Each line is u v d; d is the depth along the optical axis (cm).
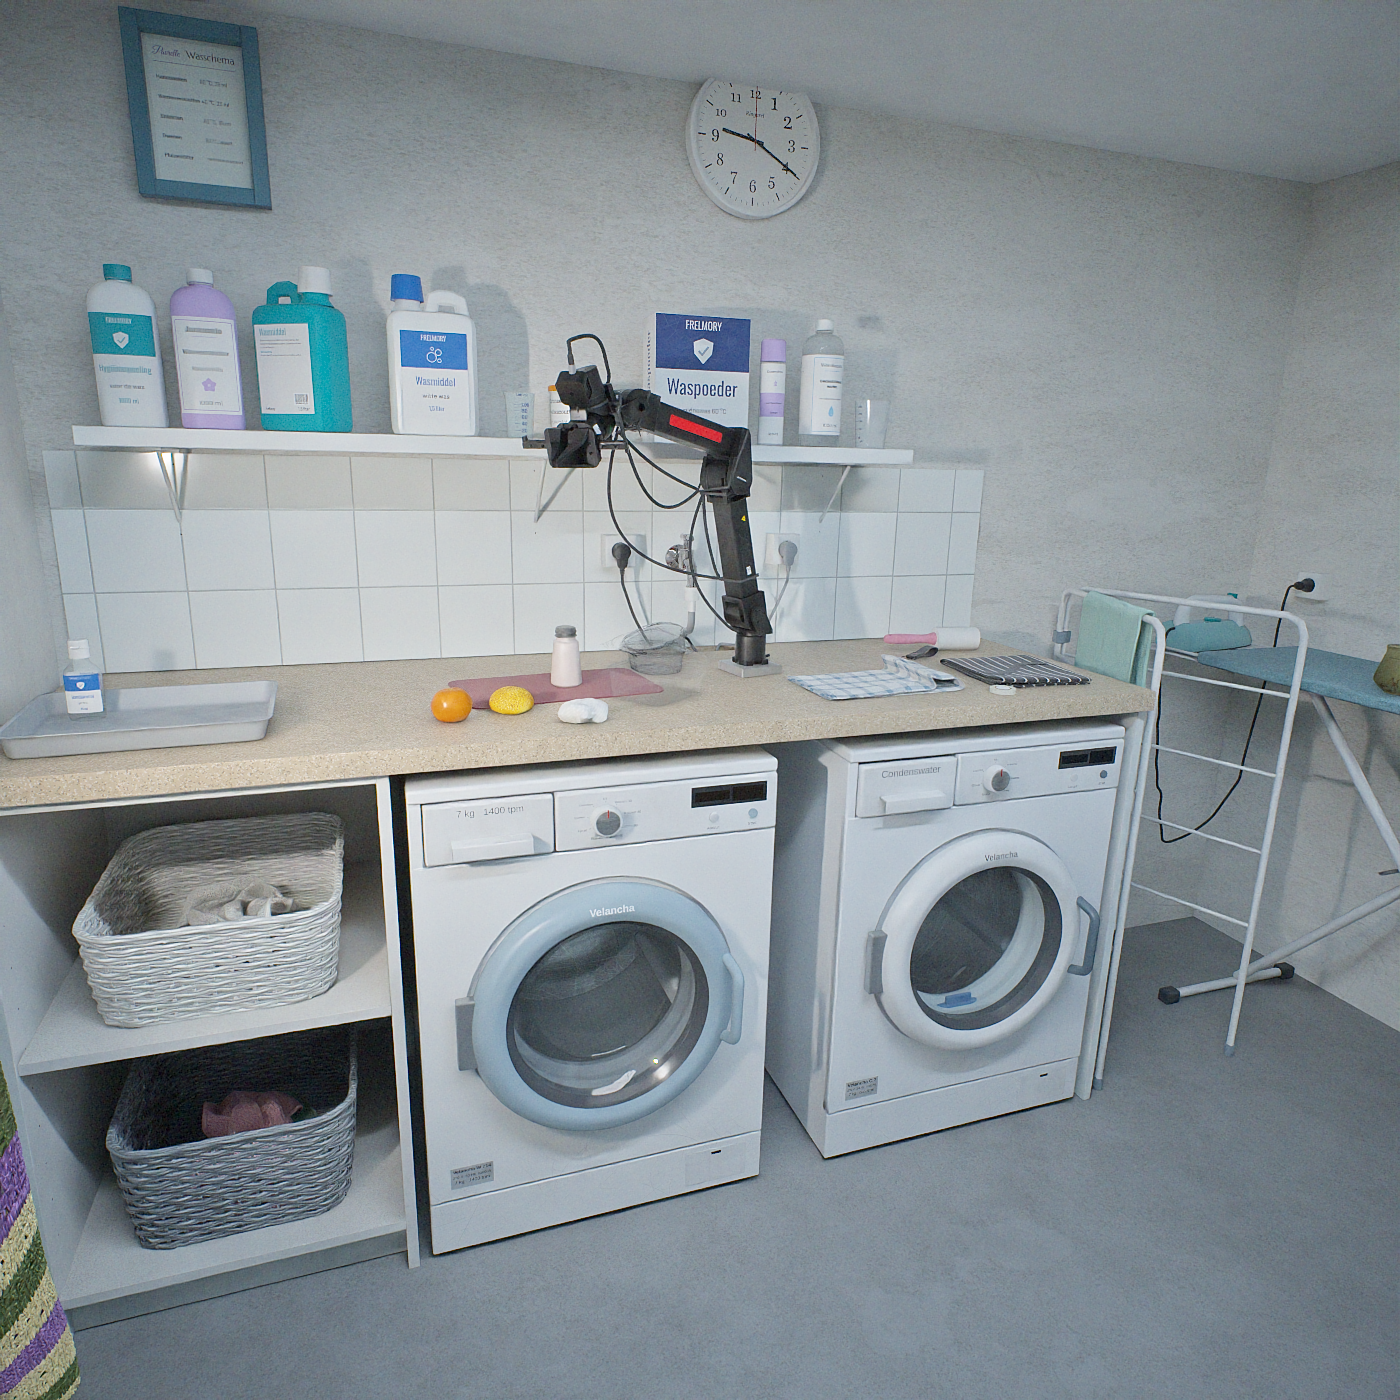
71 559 168.8
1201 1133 196.2
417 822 141.1
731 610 184.4
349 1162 158.9
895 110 197.2
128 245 161.2
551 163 180.1
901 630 230.4
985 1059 192.1
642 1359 144.2
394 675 179.3
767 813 160.3
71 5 151.2
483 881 146.5
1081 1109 202.6
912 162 203.8
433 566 190.0
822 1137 184.5
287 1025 142.3
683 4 153.1
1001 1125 197.1
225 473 173.7
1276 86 180.0
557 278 185.5
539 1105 154.3
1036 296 221.7
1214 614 264.3
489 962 147.9
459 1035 148.4
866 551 221.9
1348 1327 152.5
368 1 154.8
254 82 158.2
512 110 175.8
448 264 178.4
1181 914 289.3
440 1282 156.7
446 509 188.2
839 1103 181.8
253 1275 154.2
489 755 140.2
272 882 180.8
